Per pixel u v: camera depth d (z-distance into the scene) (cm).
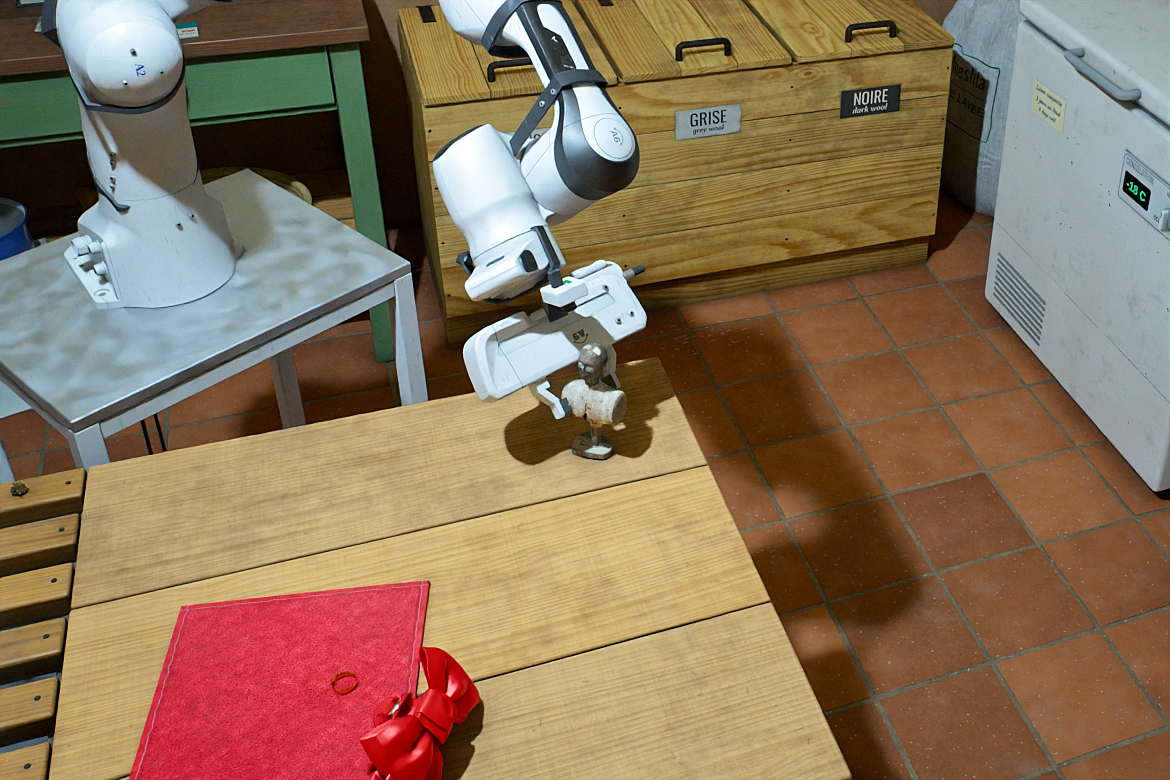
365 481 139.1
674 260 303.1
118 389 144.7
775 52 289.4
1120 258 258.4
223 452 141.7
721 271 313.6
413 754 104.1
